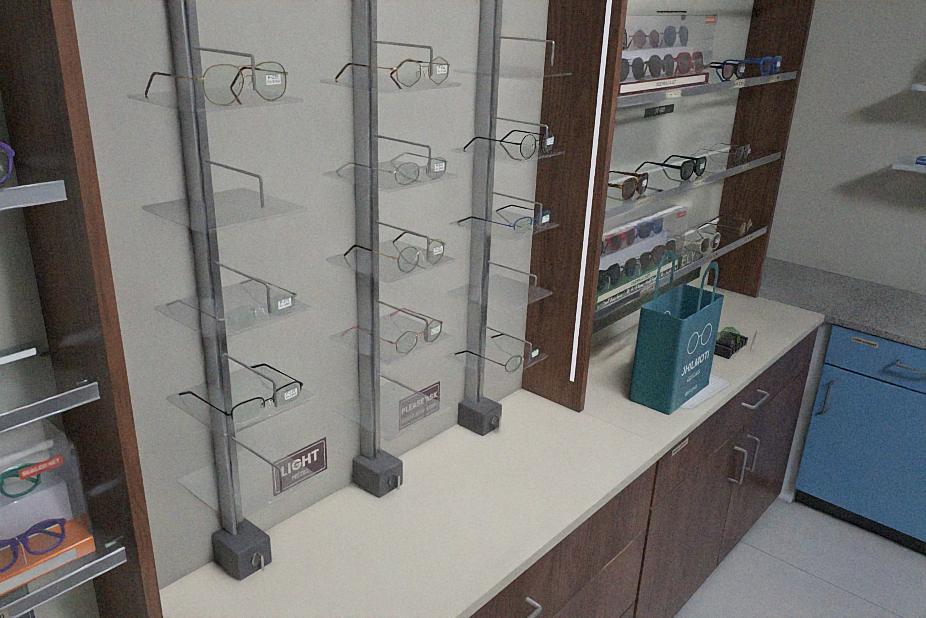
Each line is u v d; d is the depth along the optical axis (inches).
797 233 122.86
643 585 78.78
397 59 55.27
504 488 64.51
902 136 109.62
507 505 62.41
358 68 52.14
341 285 57.29
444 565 55.72
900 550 107.48
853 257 118.30
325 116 51.88
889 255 114.90
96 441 41.21
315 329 56.56
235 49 45.58
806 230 121.82
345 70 52.07
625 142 82.74
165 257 45.92
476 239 66.89
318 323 56.62
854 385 104.66
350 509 61.25
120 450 39.27
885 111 110.17
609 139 66.30
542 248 73.89
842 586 100.50
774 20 95.84
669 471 75.32
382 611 51.44
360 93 52.67
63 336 40.24
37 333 41.53
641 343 76.33
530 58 66.59
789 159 120.61
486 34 60.40
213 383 50.13
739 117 101.87
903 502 104.56
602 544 67.71
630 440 72.07
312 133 51.46
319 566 55.18
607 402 78.56
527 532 59.41
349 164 54.62
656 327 74.74
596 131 66.57
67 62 32.19
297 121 50.30
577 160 68.68
